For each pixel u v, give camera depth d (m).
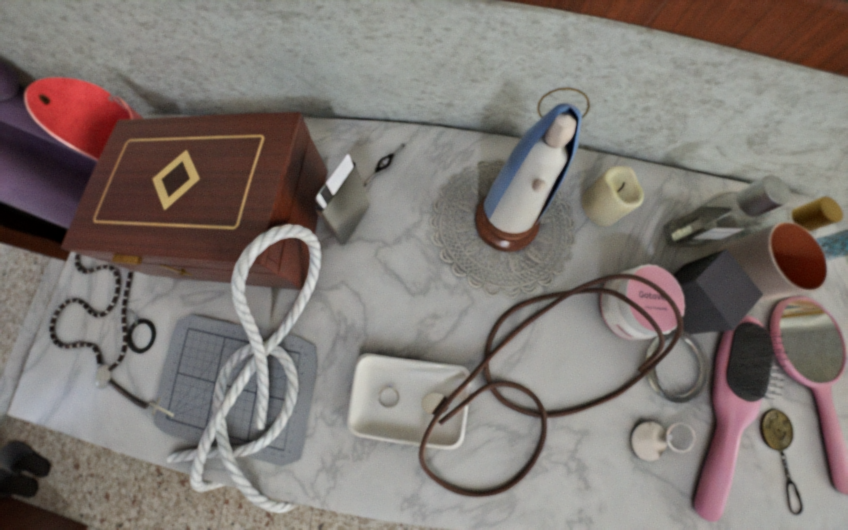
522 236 0.326
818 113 0.270
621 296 0.279
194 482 0.258
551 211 0.358
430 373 0.300
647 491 0.268
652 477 0.272
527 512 0.265
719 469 0.258
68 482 0.916
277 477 0.273
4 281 1.152
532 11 0.245
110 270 0.335
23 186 0.408
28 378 0.293
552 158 0.217
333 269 0.338
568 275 0.338
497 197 0.285
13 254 1.194
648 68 0.274
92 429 0.279
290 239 0.284
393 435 0.276
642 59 0.266
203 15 0.274
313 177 0.328
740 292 0.268
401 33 0.286
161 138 0.269
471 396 0.280
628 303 0.274
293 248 0.292
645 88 0.297
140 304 0.323
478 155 0.382
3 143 0.389
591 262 0.342
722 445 0.266
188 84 0.371
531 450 0.284
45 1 0.257
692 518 0.258
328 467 0.278
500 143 0.388
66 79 0.274
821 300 0.327
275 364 0.305
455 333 0.319
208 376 0.299
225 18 0.277
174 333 0.311
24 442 0.950
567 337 0.317
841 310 0.323
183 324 0.315
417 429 0.285
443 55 0.306
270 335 0.314
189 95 0.392
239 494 0.934
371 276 0.336
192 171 0.256
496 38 0.278
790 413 0.287
